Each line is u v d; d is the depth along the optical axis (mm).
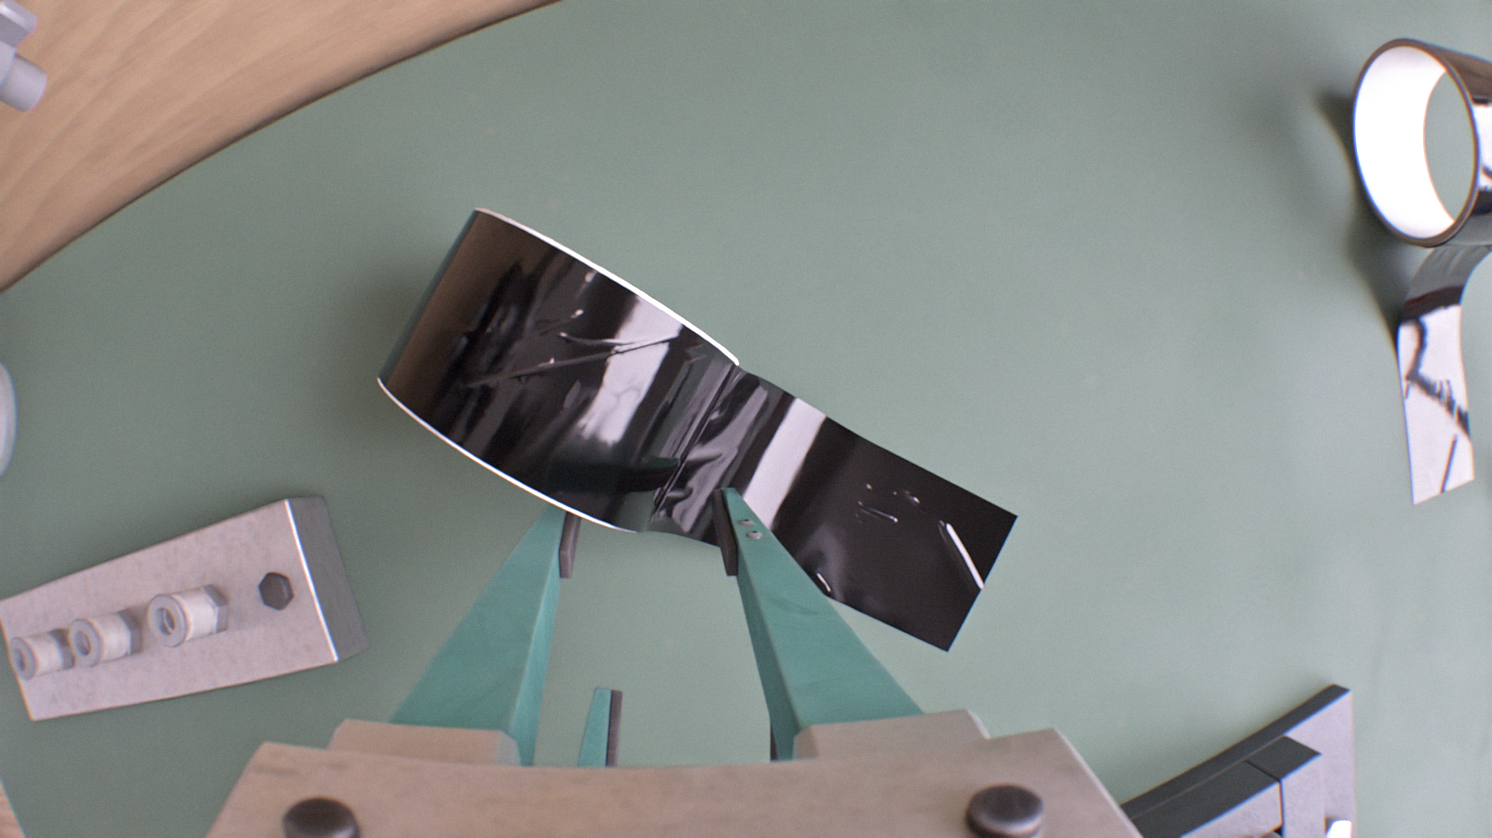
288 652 170
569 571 141
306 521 179
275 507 173
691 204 198
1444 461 190
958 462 192
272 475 193
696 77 200
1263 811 155
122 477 194
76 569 192
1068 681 188
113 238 200
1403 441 191
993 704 188
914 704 89
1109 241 196
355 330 196
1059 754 62
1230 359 194
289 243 198
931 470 192
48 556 192
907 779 61
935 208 197
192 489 193
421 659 190
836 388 194
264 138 201
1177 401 193
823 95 200
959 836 53
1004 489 192
